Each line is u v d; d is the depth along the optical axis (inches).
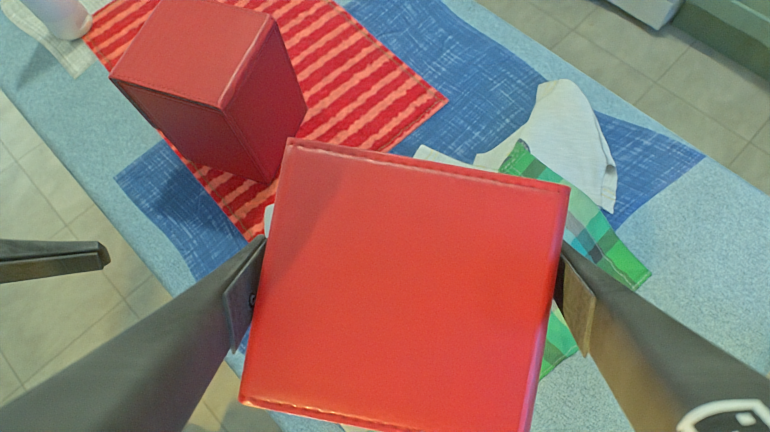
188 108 12.18
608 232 13.84
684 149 15.23
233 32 12.42
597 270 5.10
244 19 12.56
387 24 17.81
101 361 3.63
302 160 5.42
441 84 16.66
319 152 5.42
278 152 15.20
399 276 5.35
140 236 15.08
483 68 16.83
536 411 12.59
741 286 13.53
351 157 5.41
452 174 5.38
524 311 5.30
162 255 14.80
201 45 12.30
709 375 3.41
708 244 14.04
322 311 5.35
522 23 61.82
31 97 17.40
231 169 15.21
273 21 12.66
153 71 12.06
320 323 5.35
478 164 15.18
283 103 14.54
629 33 60.33
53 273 5.64
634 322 4.13
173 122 13.36
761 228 14.14
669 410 3.36
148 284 51.05
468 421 5.27
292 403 5.32
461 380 5.28
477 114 16.12
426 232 5.36
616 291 4.64
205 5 12.82
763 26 50.21
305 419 12.80
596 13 61.81
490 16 17.72
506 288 5.32
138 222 15.27
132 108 16.98
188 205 15.39
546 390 12.77
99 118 16.89
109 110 17.00
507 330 5.30
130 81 11.98
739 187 14.67
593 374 12.86
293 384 5.33
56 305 50.69
